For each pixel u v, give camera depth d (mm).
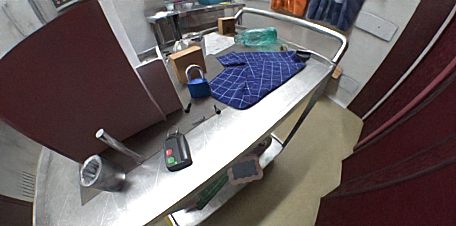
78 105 110
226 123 224
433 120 283
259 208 812
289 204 820
